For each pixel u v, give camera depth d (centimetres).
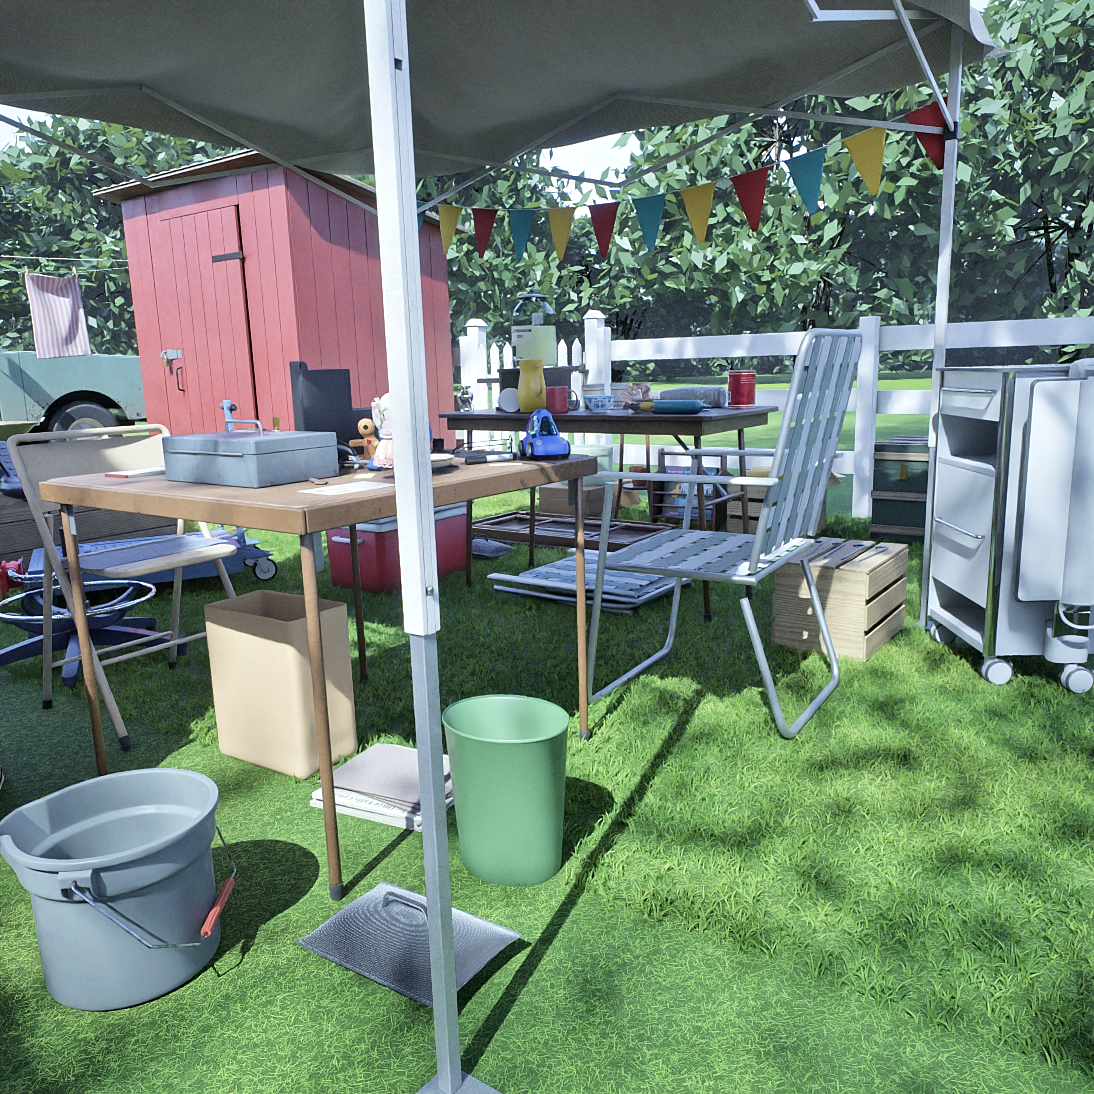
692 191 328.7
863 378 499.2
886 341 497.2
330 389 208.1
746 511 341.2
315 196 548.0
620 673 266.6
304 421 206.7
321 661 149.4
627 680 260.8
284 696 202.4
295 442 169.7
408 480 98.1
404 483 98.6
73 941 128.8
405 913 139.6
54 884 125.8
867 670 262.8
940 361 286.7
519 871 159.6
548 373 367.3
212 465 170.4
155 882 130.0
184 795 151.8
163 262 609.6
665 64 302.9
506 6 283.4
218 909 141.1
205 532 264.2
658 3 274.5
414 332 95.7
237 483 166.8
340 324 573.0
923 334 485.4
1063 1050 117.5
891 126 283.2
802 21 276.6
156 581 374.2
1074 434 225.7
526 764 154.2
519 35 296.0
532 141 368.1
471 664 278.2
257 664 205.8
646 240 343.1
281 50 301.5
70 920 128.1
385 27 88.7
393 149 90.9
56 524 428.6
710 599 348.3
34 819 142.7
